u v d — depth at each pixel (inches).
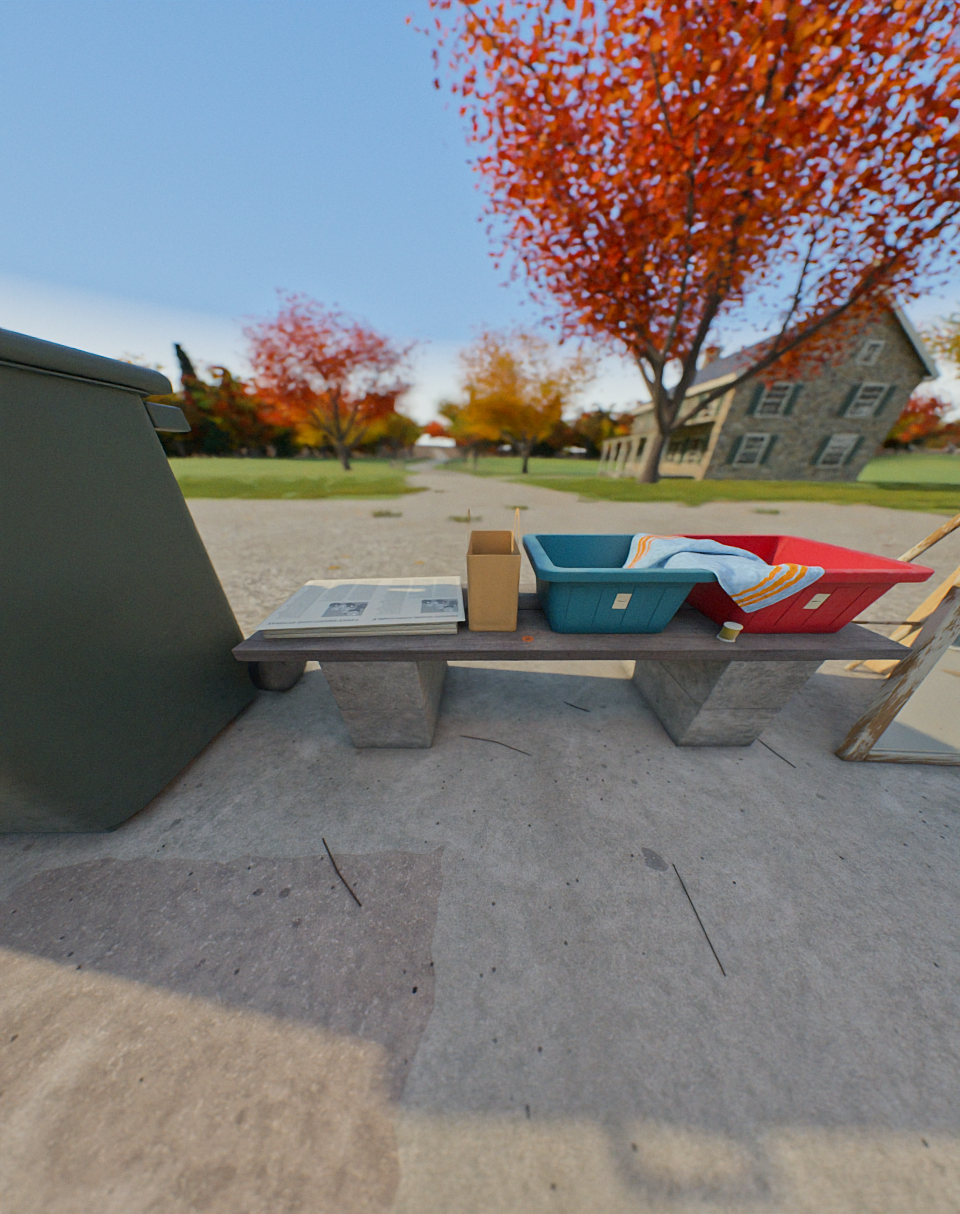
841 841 24.92
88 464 20.79
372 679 26.48
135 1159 13.44
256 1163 13.37
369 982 18.07
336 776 29.78
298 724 35.64
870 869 23.20
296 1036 16.34
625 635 26.70
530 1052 15.90
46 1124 14.10
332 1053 15.87
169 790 28.41
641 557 30.94
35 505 18.46
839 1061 15.72
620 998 17.53
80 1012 17.01
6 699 17.79
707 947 19.40
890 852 24.23
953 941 19.72
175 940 19.58
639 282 290.49
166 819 26.11
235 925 20.24
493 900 21.42
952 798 28.20
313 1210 12.53
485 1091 14.91
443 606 28.70
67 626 20.24
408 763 31.12
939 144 192.93
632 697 40.12
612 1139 13.87
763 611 25.19
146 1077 15.22
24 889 21.82
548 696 40.19
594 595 23.97
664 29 145.76
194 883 22.20
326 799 27.75
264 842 24.58
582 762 31.35
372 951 19.20
